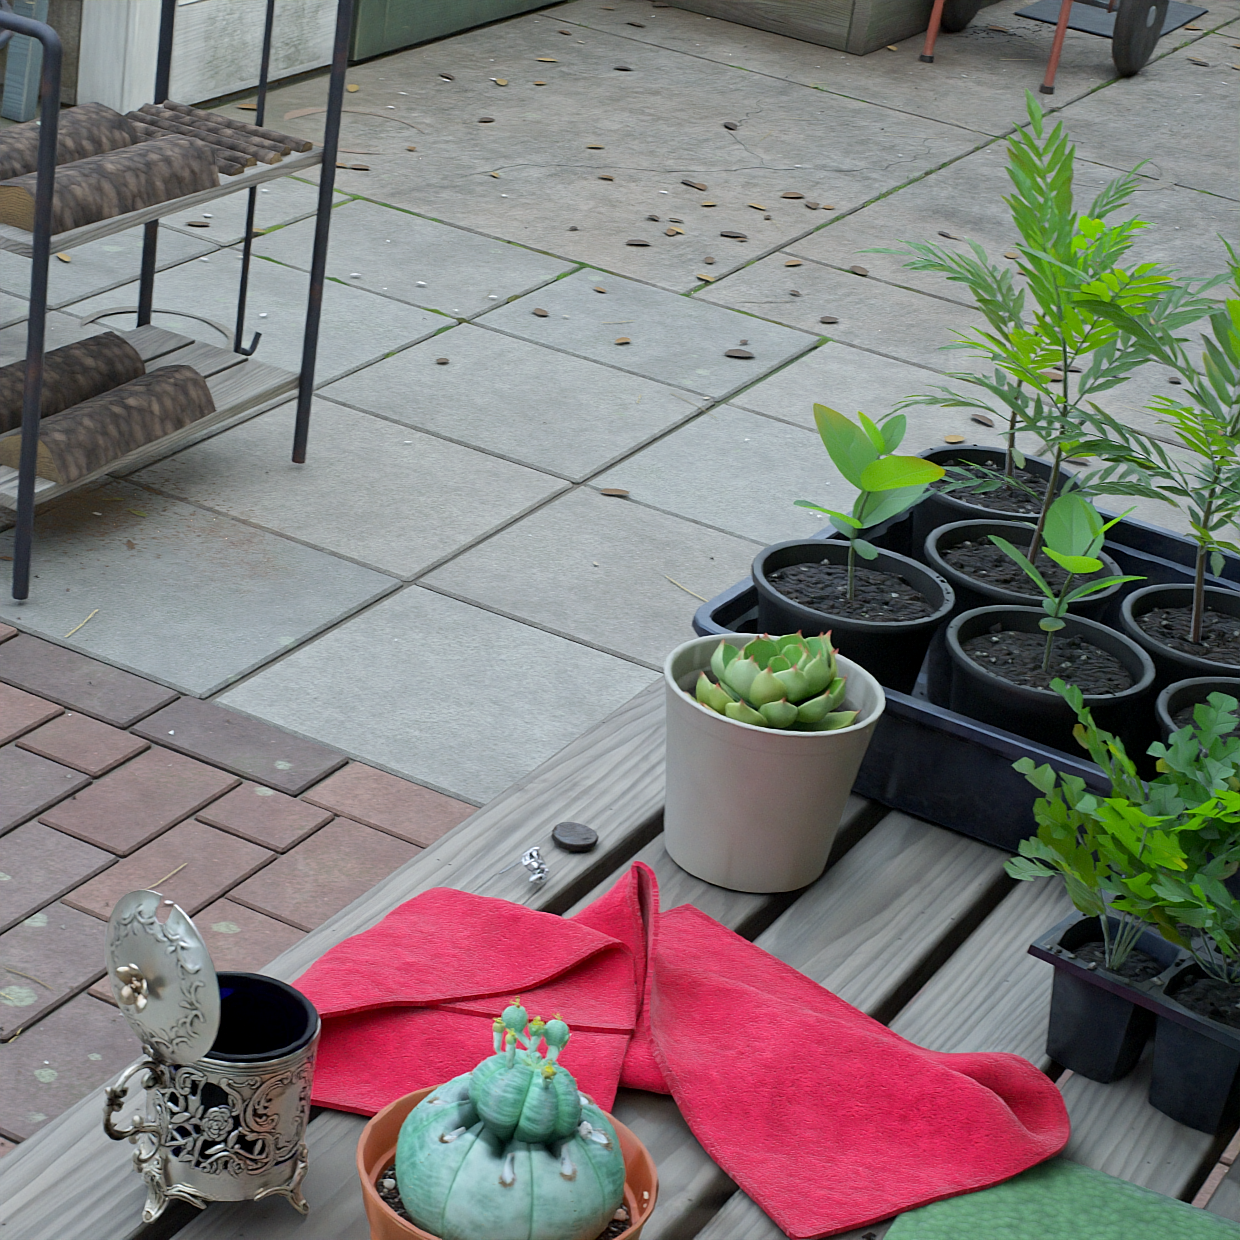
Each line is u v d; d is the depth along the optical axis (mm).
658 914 1101
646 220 4769
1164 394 4351
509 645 3275
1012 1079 1081
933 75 5917
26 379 3083
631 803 1276
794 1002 1138
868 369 4270
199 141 3295
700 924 1184
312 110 5067
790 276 4610
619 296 4408
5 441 3214
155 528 3423
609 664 3267
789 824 1200
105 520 3424
